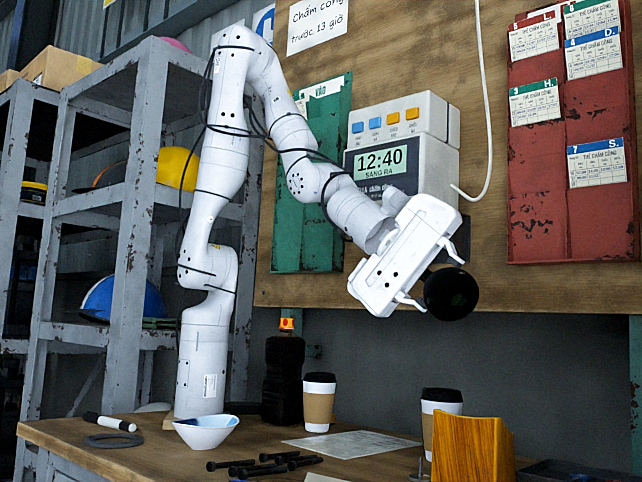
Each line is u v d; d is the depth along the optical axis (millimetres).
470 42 1115
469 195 1068
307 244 1303
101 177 1544
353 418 1349
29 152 2394
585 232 890
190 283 1049
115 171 1546
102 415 1098
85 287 2414
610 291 875
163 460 778
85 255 2784
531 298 958
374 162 1045
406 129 1024
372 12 1308
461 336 1190
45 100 1699
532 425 1062
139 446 854
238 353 1409
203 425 916
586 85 911
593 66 902
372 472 776
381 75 1261
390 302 846
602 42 890
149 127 1260
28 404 1449
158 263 1779
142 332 1223
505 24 1067
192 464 766
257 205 1486
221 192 1048
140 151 1240
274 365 1126
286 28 1515
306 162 951
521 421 1077
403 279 836
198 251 1039
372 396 1321
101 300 1466
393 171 1012
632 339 860
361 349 1363
